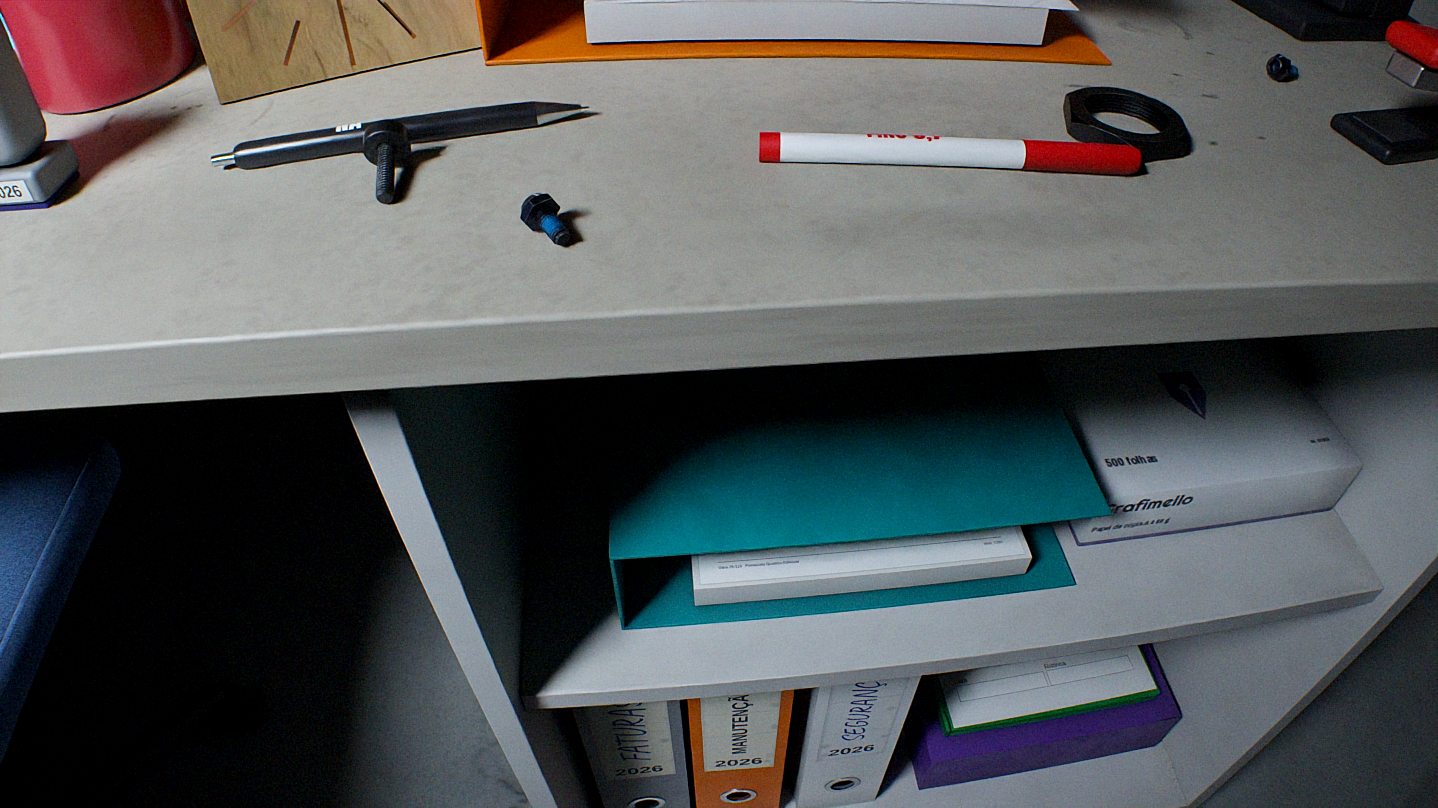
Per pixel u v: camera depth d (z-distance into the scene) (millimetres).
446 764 852
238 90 338
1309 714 900
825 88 350
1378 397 535
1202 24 439
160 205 282
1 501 514
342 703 894
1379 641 967
